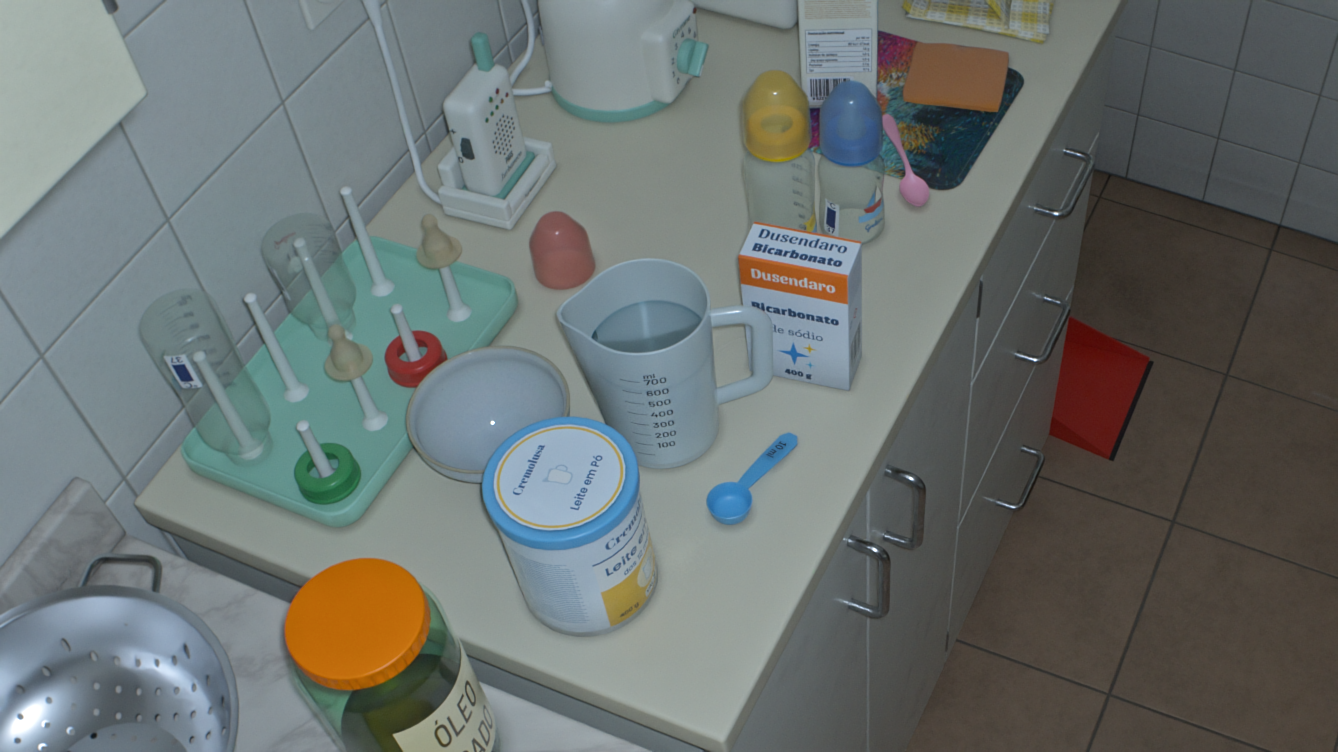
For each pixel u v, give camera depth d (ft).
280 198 3.764
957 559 5.722
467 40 4.322
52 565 3.310
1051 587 6.950
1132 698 6.630
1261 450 7.447
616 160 4.235
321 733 3.253
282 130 3.669
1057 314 6.046
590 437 3.130
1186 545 7.105
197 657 3.111
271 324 3.920
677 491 3.572
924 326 3.893
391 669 2.670
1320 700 6.646
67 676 3.161
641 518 3.184
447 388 3.552
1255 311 7.991
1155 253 8.218
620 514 3.032
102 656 3.174
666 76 4.219
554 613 3.262
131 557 3.113
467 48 4.338
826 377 3.734
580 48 4.111
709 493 3.502
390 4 3.901
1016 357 5.393
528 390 3.594
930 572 5.231
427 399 3.510
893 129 4.303
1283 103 7.688
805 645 3.793
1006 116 4.386
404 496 3.544
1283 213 8.311
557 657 3.306
